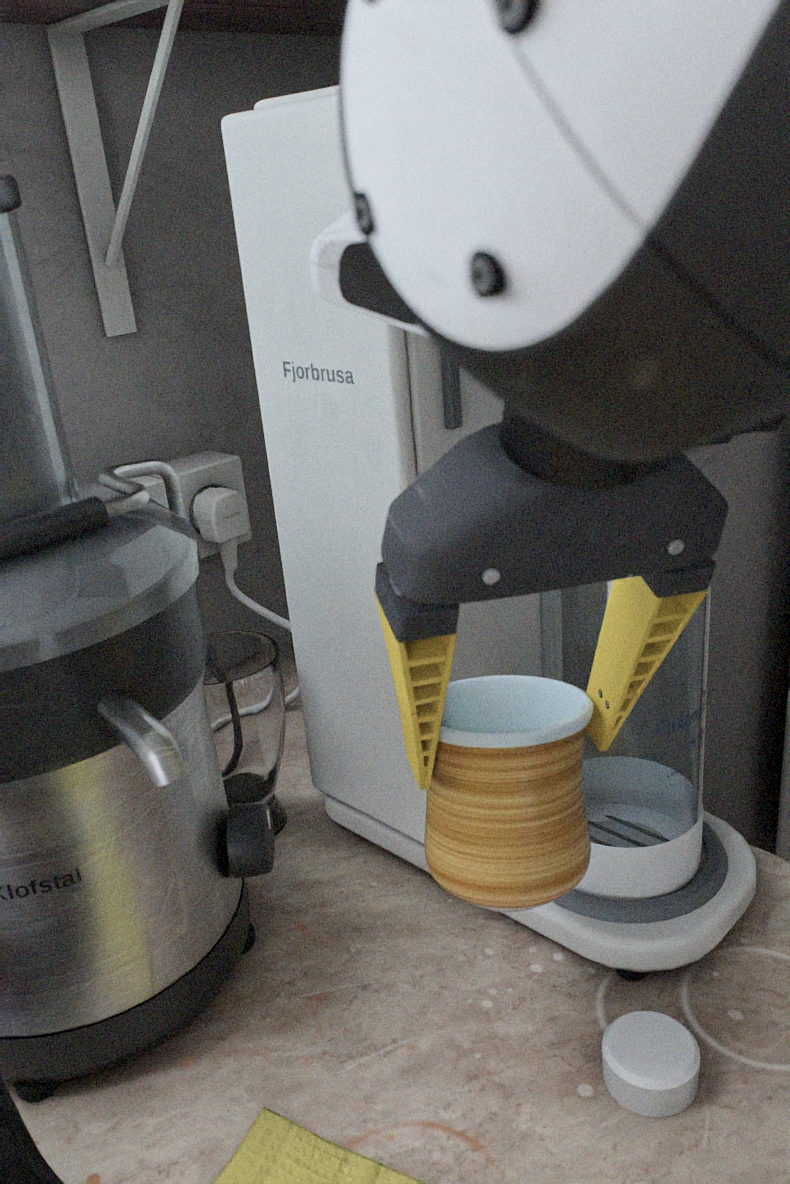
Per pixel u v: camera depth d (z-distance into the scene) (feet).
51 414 2.324
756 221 0.348
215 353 2.618
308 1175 1.370
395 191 0.443
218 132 2.486
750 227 0.350
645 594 1.231
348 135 0.482
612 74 0.343
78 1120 1.494
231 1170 1.388
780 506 5.544
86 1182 1.398
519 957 1.723
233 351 2.658
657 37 0.330
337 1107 1.475
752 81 0.321
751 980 1.631
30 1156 1.327
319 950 1.780
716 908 1.673
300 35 2.601
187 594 1.487
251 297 1.699
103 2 1.931
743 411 0.415
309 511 1.787
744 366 0.392
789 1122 1.390
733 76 0.325
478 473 1.035
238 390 2.696
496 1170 1.361
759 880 1.851
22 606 1.420
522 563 1.059
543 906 1.716
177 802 1.510
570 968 1.689
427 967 1.719
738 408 0.414
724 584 5.226
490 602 1.826
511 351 0.438
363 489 1.663
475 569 1.048
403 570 1.065
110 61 2.249
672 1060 1.424
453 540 1.027
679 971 1.662
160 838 1.488
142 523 1.704
